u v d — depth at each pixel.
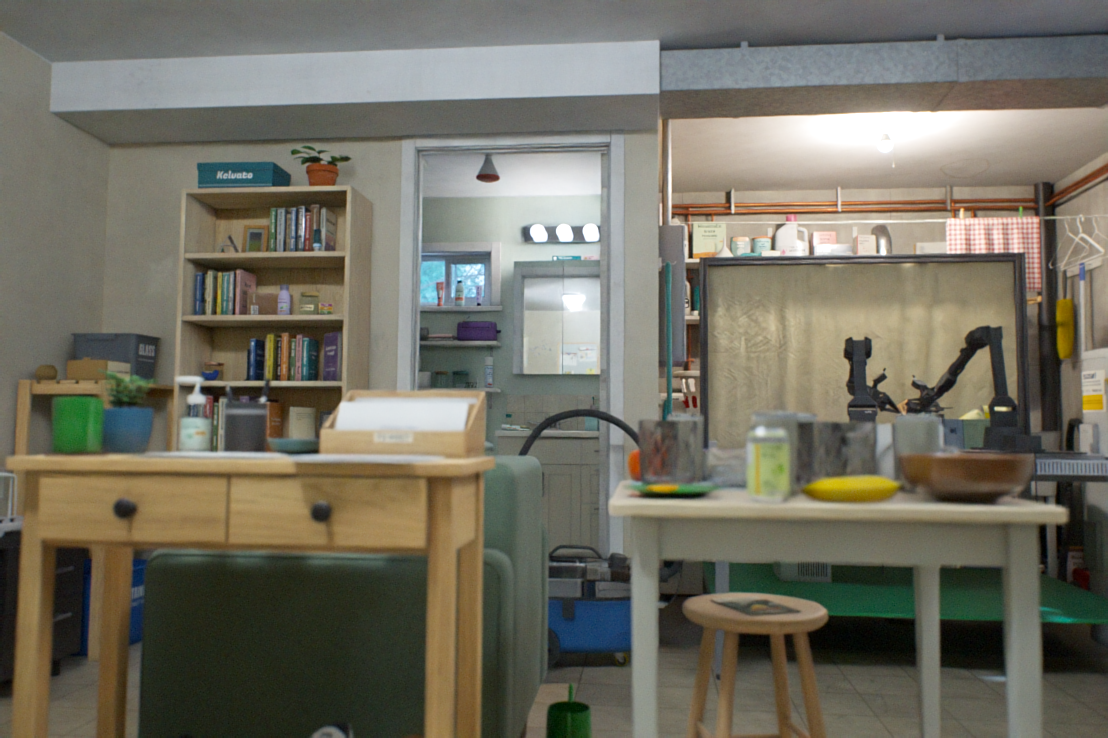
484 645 1.784
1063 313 4.864
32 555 1.499
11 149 3.316
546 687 2.945
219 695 1.829
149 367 3.671
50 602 1.520
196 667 1.836
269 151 3.843
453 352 5.484
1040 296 4.721
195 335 3.639
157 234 3.868
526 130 3.704
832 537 1.417
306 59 3.430
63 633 3.001
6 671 2.735
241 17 3.136
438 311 5.504
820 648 3.501
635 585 1.431
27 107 3.401
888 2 2.989
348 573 1.823
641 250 3.648
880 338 4.231
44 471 1.508
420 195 3.794
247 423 1.670
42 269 3.486
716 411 4.295
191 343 3.608
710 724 2.589
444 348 5.492
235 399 3.648
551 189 5.363
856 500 1.407
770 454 1.404
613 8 3.047
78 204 3.705
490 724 1.778
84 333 3.560
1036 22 3.127
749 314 4.316
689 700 2.816
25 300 3.391
